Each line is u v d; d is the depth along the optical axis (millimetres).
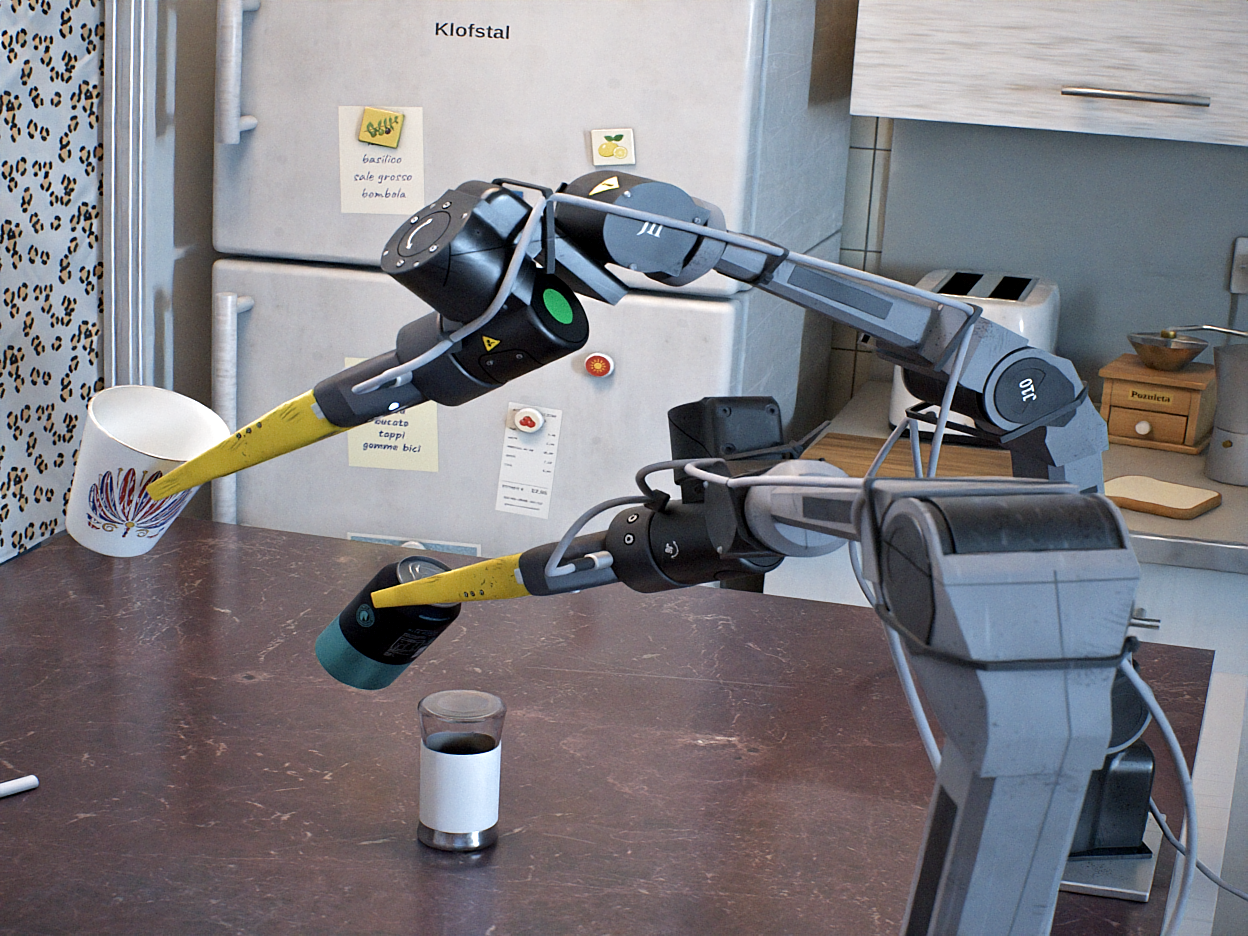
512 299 1090
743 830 1460
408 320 2262
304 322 2294
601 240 1100
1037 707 809
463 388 1132
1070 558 820
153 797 1466
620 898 1350
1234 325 2603
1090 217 2611
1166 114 2238
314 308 2286
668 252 1118
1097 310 2644
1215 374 2455
